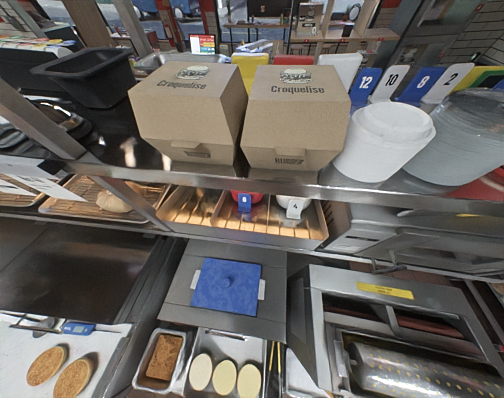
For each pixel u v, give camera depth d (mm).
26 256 694
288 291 837
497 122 170
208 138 193
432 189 209
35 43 363
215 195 515
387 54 1912
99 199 490
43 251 704
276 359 686
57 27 2741
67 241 727
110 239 727
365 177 212
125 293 604
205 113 174
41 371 560
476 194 203
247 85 343
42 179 298
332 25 3607
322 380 389
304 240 410
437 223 302
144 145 274
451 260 379
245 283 533
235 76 208
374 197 220
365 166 200
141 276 653
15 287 629
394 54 1852
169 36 4301
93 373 565
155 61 350
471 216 309
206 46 2057
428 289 492
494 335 1308
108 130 300
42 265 671
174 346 693
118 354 586
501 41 1868
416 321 473
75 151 251
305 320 514
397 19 1834
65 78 293
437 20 1898
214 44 2038
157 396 1146
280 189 234
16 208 575
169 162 248
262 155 207
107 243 716
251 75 334
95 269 655
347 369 370
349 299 509
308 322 484
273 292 533
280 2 3702
